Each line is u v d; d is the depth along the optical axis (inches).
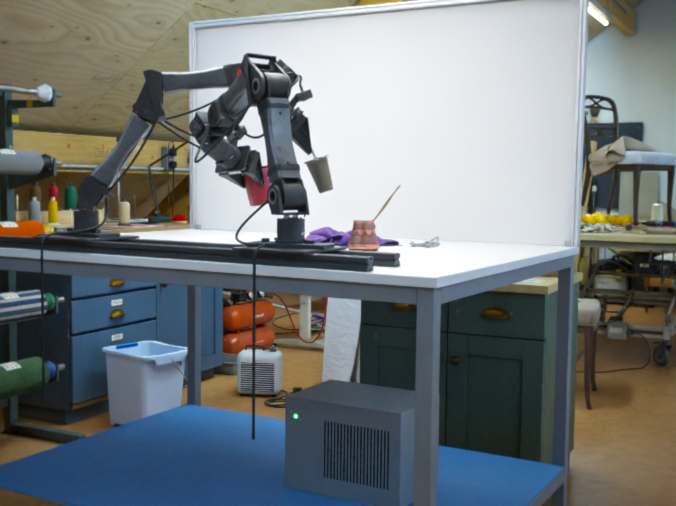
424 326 71.37
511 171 110.55
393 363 128.16
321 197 123.98
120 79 174.33
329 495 96.33
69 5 145.72
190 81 91.67
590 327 170.39
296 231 79.59
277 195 79.36
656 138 324.72
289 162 80.96
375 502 93.63
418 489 72.60
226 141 92.81
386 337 128.04
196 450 112.25
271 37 126.20
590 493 125.43
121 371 153.44
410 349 126.81
